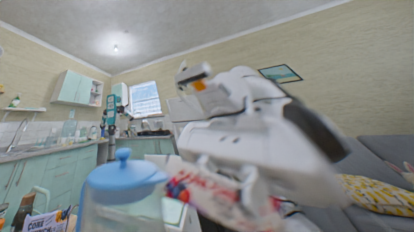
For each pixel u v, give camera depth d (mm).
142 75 3187
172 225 370
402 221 692
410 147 1001
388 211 727
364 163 1053
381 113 1245
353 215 764
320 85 1548
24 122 1590
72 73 2274
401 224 683
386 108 1245
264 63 1968
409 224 676
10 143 1411
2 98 1495
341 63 1552
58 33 2053
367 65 1442
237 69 480
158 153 1680
